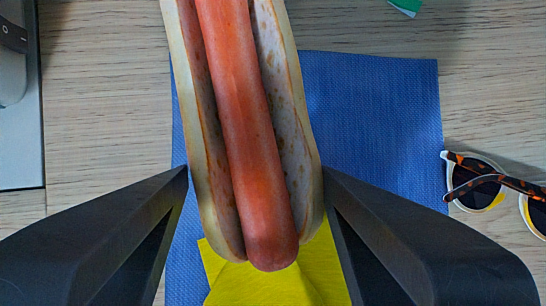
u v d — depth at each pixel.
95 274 0.078
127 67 0.298
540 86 0.327
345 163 0.305
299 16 0.314
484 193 0.312
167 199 0.121
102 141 0.292
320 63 0.311
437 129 0.315
